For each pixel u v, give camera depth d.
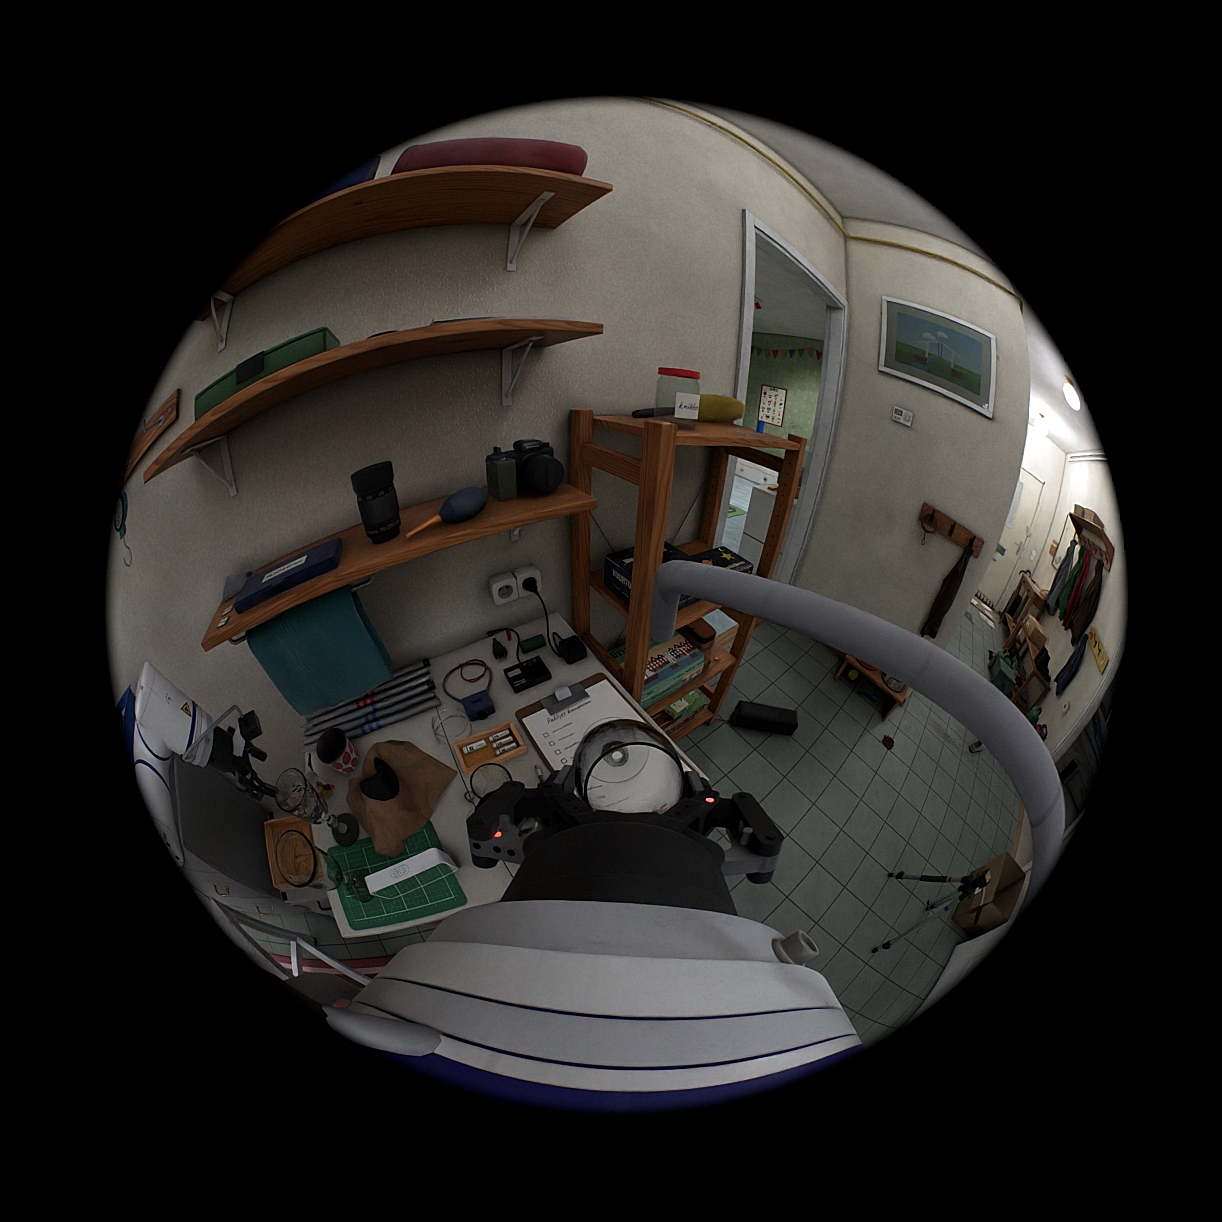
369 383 0.383
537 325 0.343
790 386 4.271
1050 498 1.115
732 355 0.795
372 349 0.238
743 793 0.154
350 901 0.259
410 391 0.444
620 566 0.801
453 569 0.714
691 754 1.328
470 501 0.475
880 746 1.260
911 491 1.130
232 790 0.393
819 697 1.561
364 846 0.362
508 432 0.616
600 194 0.218
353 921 0.228
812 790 1.135
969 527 0.890
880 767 1.162
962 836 0.668
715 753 1.329
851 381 1.146
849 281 0.774
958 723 1.257
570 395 0.641
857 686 1.608
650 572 0.625
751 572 0.965
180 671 0.244
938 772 1.037
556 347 0.552
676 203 0.367
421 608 0.709
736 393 0.878
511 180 0.145
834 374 1.168
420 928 0.592
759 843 0.105
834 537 1.639
